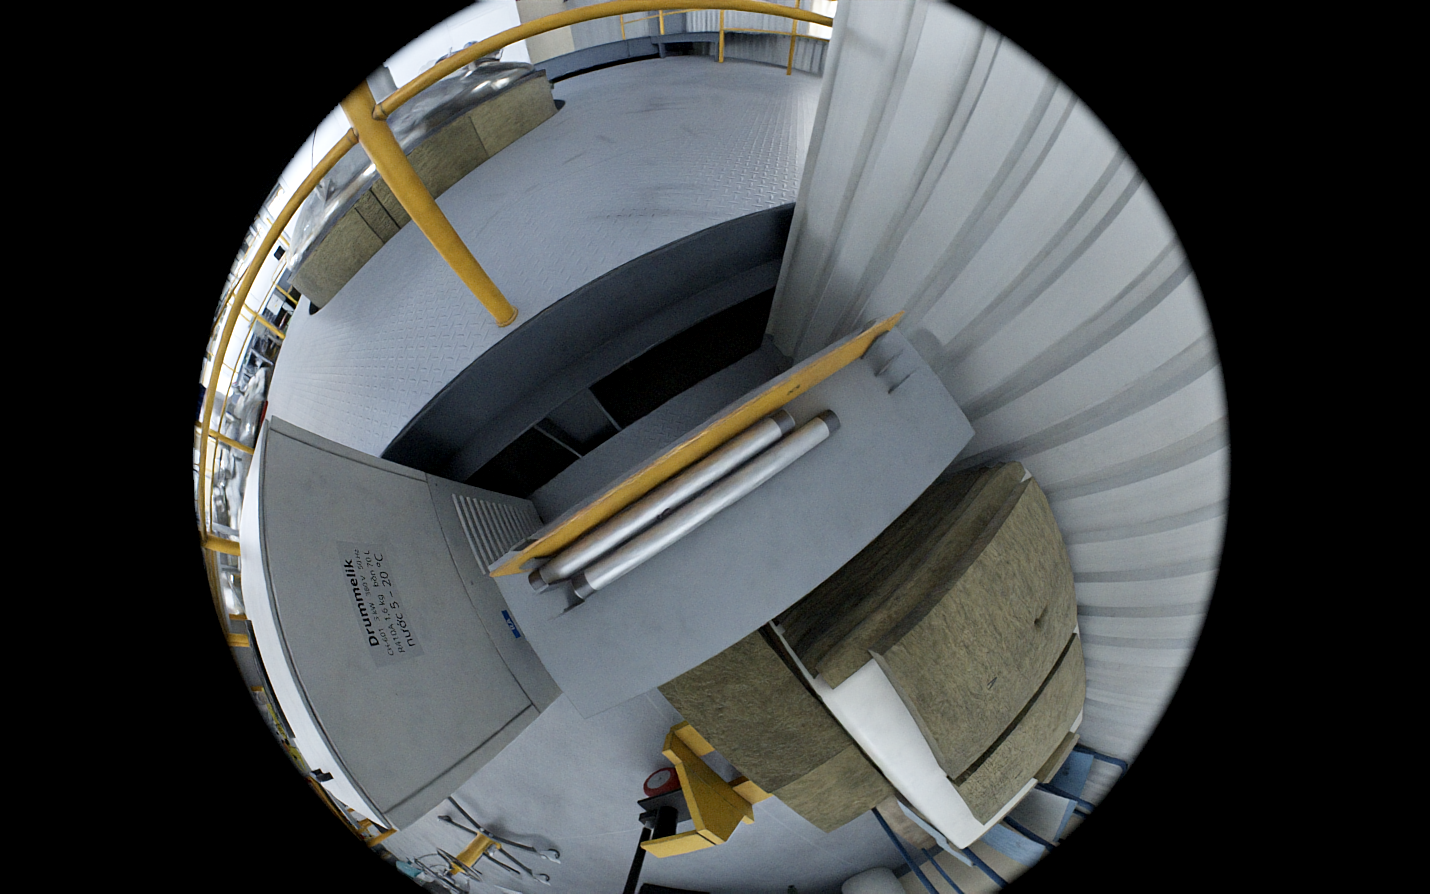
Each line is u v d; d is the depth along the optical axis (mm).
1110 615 243
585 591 385
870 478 450
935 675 297
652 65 1474
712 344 4685
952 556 401
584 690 376
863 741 332
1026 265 260
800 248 725
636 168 656
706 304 901
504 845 594
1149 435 139
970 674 289
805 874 626
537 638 393
